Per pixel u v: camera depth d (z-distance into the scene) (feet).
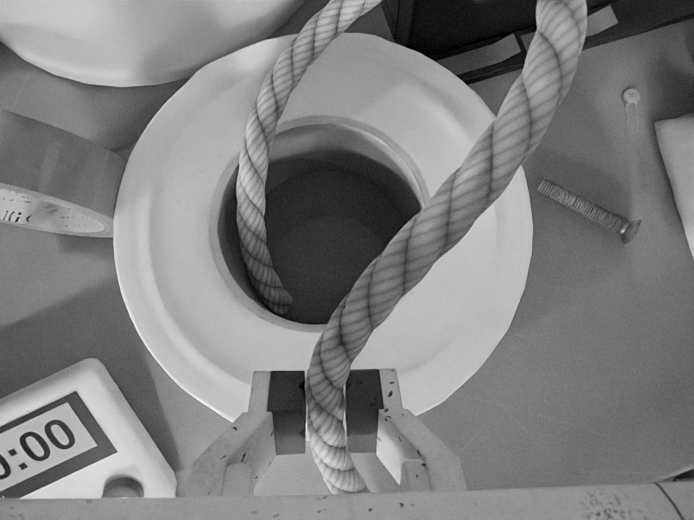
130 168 0.686
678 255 0.819
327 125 0.696
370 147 0.725
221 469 0.411
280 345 0.640
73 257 0.849
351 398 0.480
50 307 0.836
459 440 0.783
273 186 0.844
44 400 0.661
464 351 0.633
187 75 0.879
